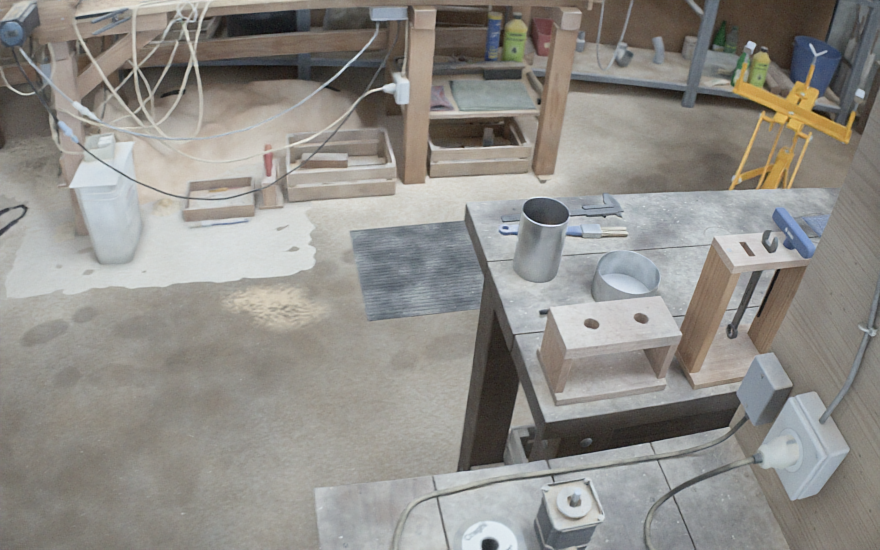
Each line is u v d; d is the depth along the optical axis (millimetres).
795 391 767
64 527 1594
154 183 2659
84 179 2139
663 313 944
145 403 1925
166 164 2692
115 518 1639
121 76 3329
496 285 1117
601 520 720
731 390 980
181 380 2001
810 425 691
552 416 932
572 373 970
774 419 811
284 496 1750
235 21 3246
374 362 2114
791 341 773
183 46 2830
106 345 2072
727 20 3616
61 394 1911
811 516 731
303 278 2364
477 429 1519
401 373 2090
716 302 903
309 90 2985
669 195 1341
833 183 3106
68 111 2222
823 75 3442
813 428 689
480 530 727
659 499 802
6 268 2291
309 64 3347
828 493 702
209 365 2054
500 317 1103
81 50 3330
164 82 3376
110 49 2176
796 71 3534
